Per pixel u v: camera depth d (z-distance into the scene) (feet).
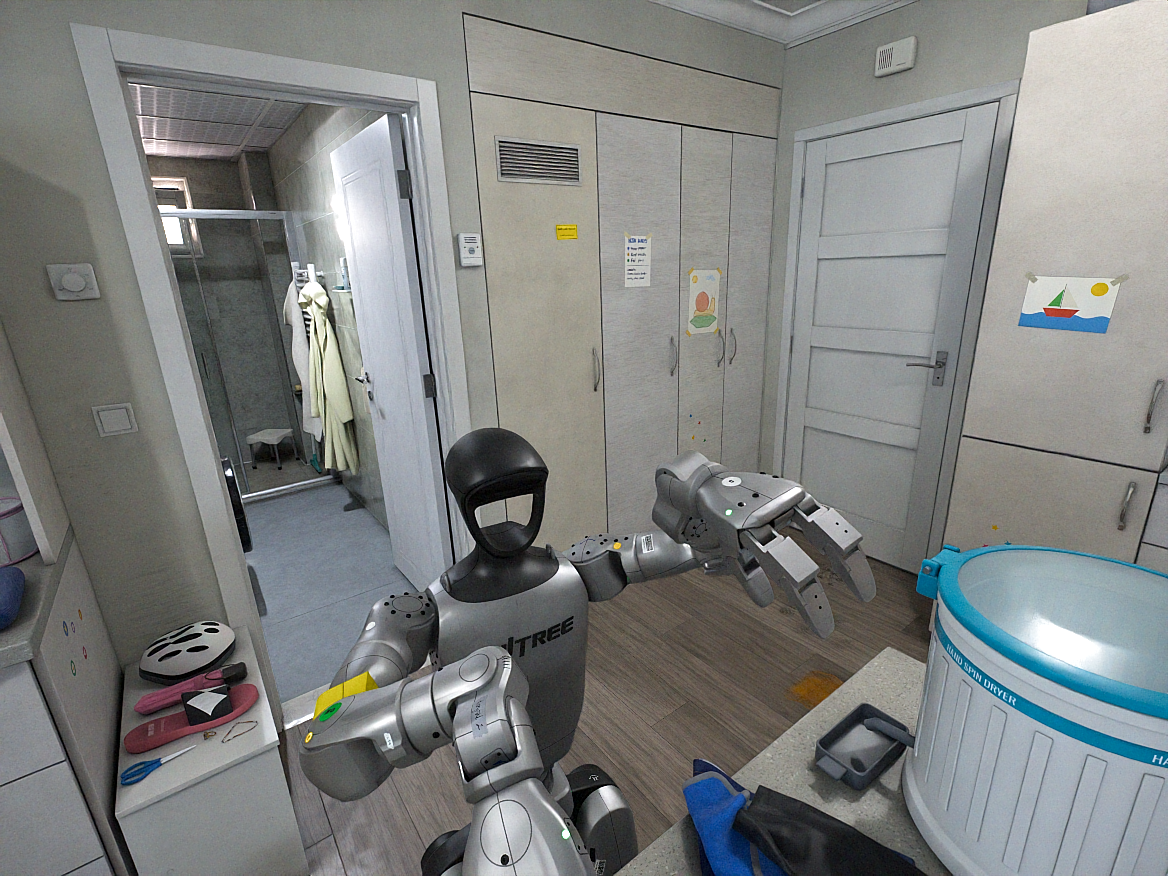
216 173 13.799
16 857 3.529
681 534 1.945
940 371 8.083
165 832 4.078
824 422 9.745
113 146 4.536
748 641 7.614
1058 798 1.539
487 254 6.698
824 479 10.028
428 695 1.511
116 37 4.411
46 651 3.511
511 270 6.931
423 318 7.414
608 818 2.833
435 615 2.255
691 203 8.465
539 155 6.835
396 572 9.733
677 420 9.327
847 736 2.388
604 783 2.962
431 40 5.821
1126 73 4.846
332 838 5.176
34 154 4.319
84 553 5.032
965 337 7.715
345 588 9.299
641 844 5.011
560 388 7.762
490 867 1.221
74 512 4.928
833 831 1.963
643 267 8.175
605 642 7.710
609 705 6.606
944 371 8.043
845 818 2.051
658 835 5.084
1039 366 5.758
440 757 5.992
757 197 9.310
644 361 8.593
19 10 4.118
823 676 6.925
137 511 5.198
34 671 3.639
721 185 8.757
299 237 12.228
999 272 5.864
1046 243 5.511
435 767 5.874
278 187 12.884
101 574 5.139
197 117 10.111
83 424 4.836
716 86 8.258
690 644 7.601
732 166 8.810
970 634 1.683
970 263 7.528
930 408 8.311
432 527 7.822
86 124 4.452
